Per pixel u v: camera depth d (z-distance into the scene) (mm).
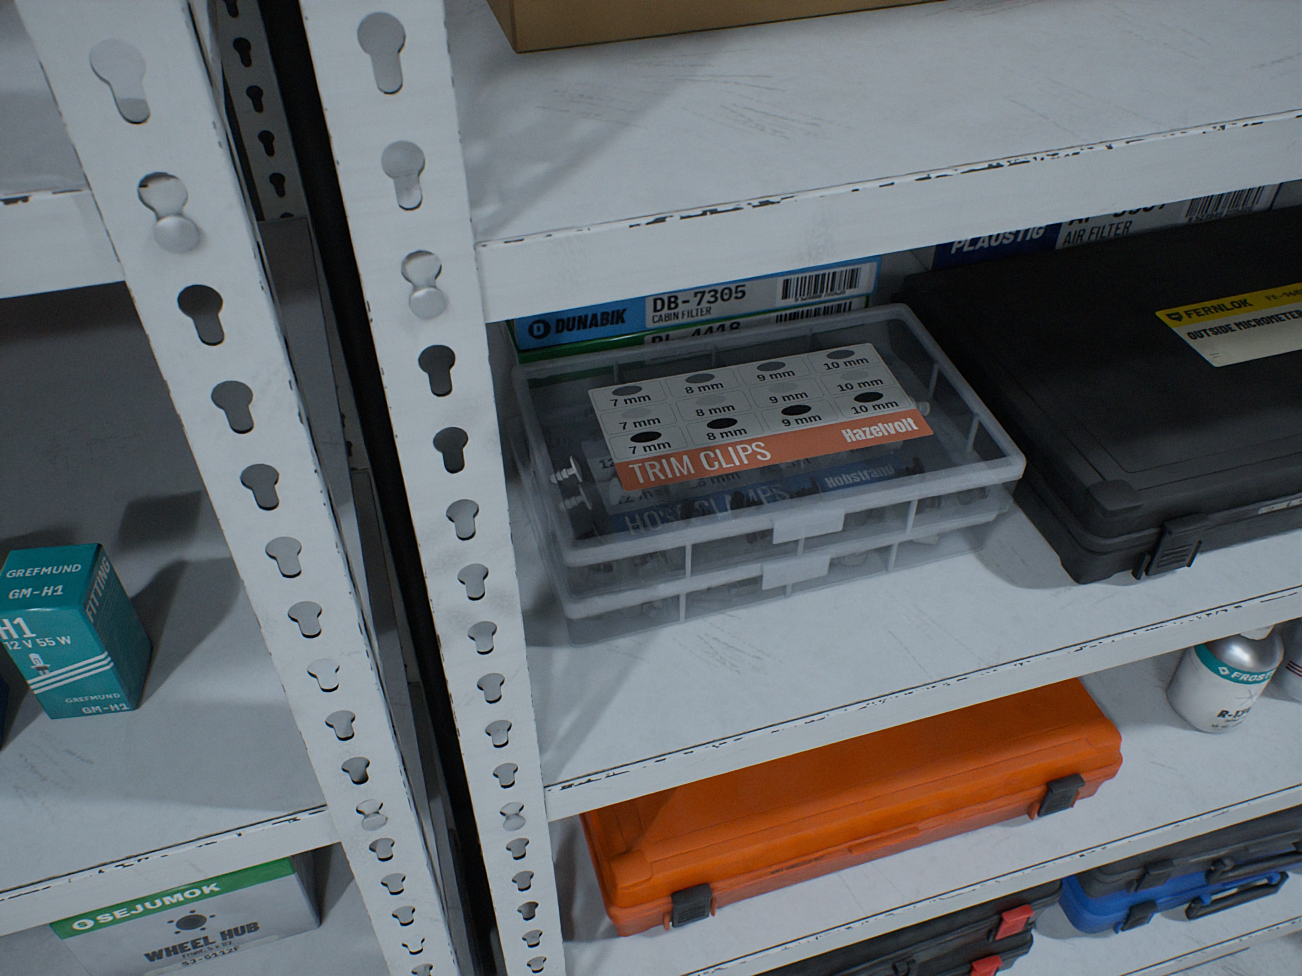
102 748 586
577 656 677
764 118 445
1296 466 703
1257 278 855
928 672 669
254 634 641
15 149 342
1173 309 825
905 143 430
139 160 320
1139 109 450
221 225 339
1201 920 1228
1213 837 1110
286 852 572
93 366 825
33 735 592
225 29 869
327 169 998
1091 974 1184
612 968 844
